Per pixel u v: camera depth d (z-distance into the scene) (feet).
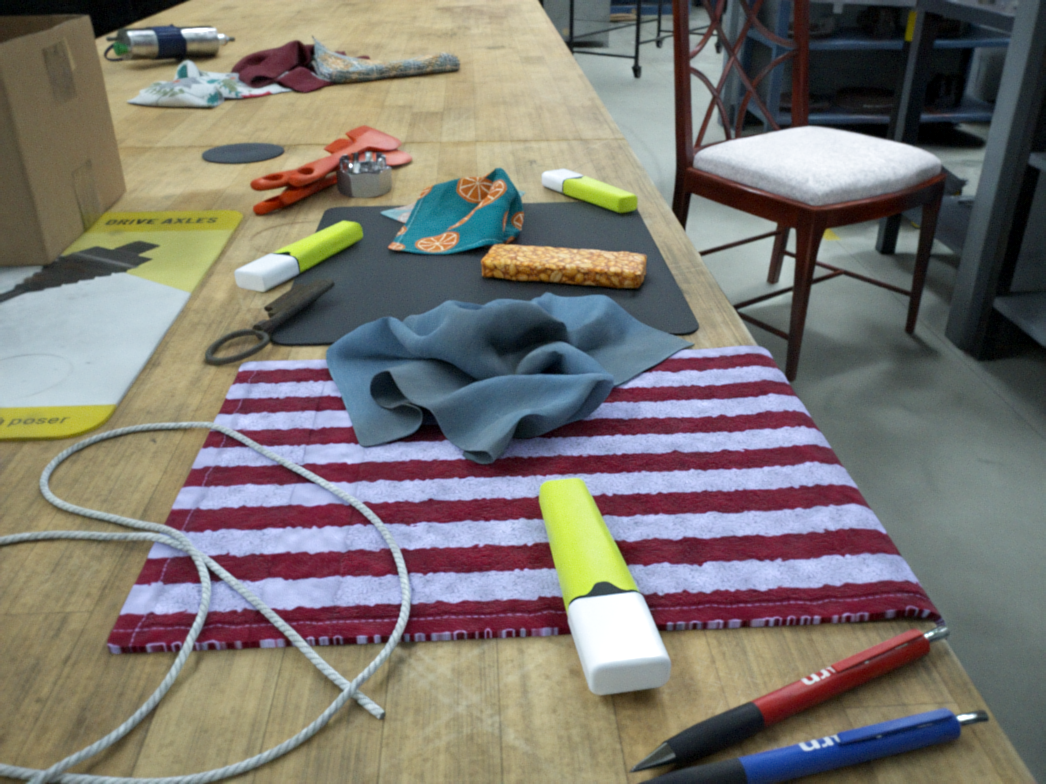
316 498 1.479
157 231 2.649
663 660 1.101
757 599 1.264
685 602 1.260
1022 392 7.345
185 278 2.328
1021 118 7.129
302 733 1.068
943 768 1.035
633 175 3.167
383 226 2.681
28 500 1.499
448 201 2.733
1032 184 7.129
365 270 2.373
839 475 1.521
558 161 3.334
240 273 2.269
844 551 1.347
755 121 15.491
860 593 1.269
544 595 1.273
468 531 1.401
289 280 2.335
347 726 1.092
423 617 1.236
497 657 1.188
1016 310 7.313
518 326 1.822
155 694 1.121
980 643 4.918
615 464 1.561
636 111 16.595
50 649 1.205
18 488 1.529
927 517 5.900
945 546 5.641
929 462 6.462
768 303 8.936
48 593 1.301
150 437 1.669
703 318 2.116
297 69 4.568
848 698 1.125
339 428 1.670
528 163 3.312
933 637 1.182
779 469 1.541
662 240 2.584
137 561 1.361
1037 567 5.463
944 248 10.263
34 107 2.349
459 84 4.647
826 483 1.497
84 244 2.555
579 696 1.130
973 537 5.717
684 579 1.301
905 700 1.122
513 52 5.538
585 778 1.026
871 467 6.410
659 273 2.344
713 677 1.156
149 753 1.059
